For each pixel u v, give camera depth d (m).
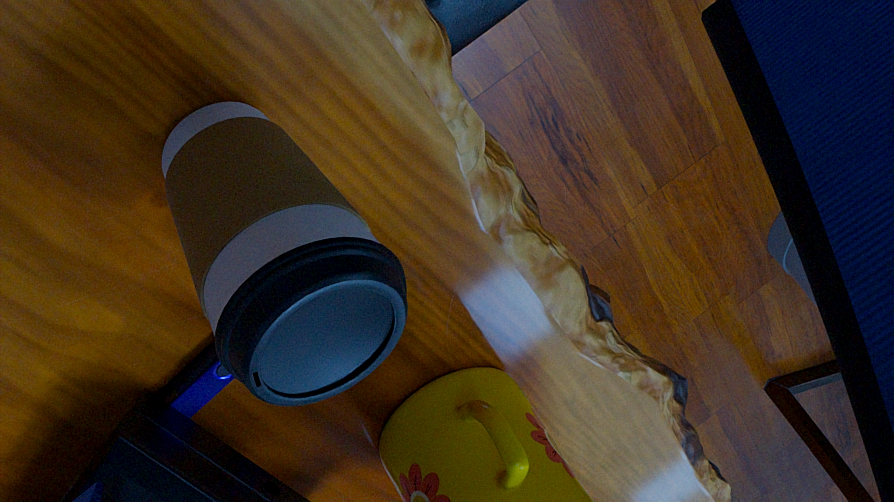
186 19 0.399
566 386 0.681
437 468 0.602
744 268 2.137
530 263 0.582
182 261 0.492
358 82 0.450
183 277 0.500
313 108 0.452
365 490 0.687
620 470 0.793
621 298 2.062
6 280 0.464
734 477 2.877
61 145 0.423
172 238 0.480
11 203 0.435
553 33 1.512
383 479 0.685
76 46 0.392
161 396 0.554
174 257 0.489
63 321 0.493
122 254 0.476
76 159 0.430
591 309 0.646
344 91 0.451
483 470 0.587
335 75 0.443
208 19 0.403
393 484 0.694
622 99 1.659
